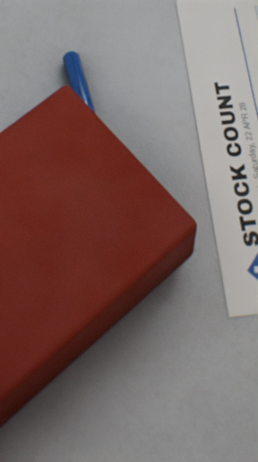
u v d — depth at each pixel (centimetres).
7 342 27.3
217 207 36.9
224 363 33.2
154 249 28.9
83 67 40.8
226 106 39.8
